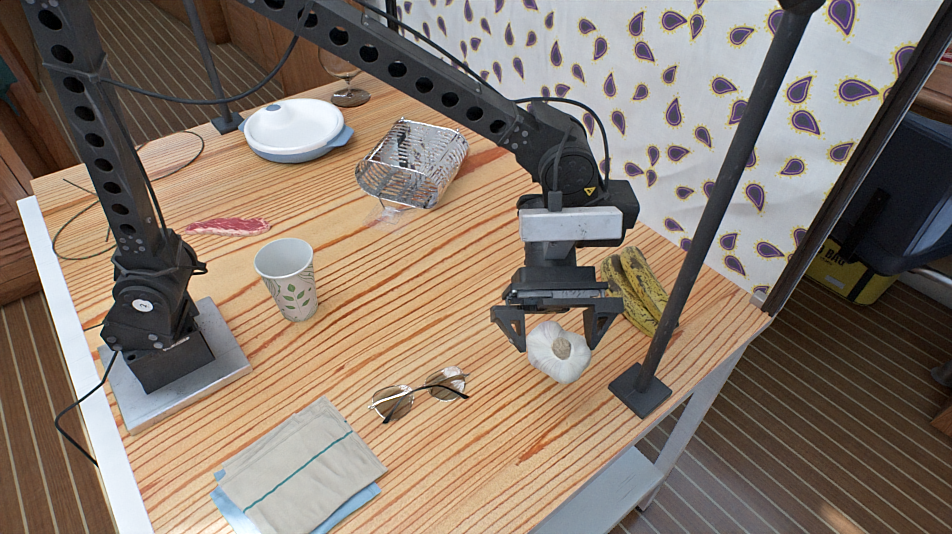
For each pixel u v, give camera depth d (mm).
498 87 1135
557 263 590
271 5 445
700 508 1367
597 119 547
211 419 701
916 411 1560
